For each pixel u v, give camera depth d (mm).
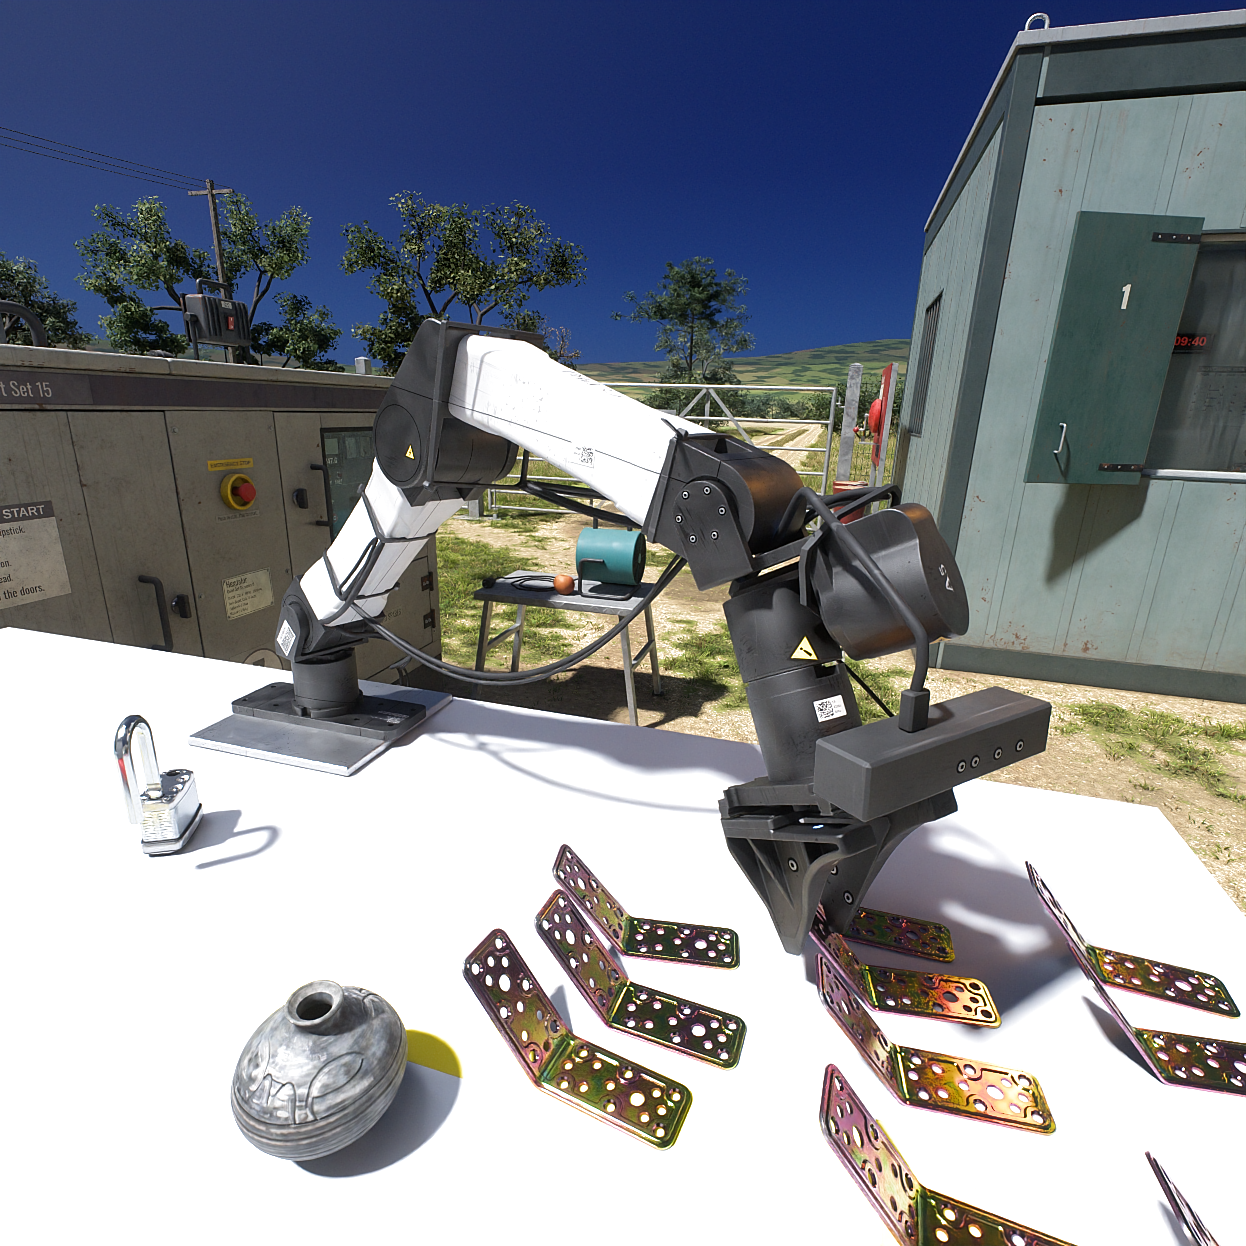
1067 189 2825
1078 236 2671
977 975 433
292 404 1765
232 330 2317
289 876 503
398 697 790
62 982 407
